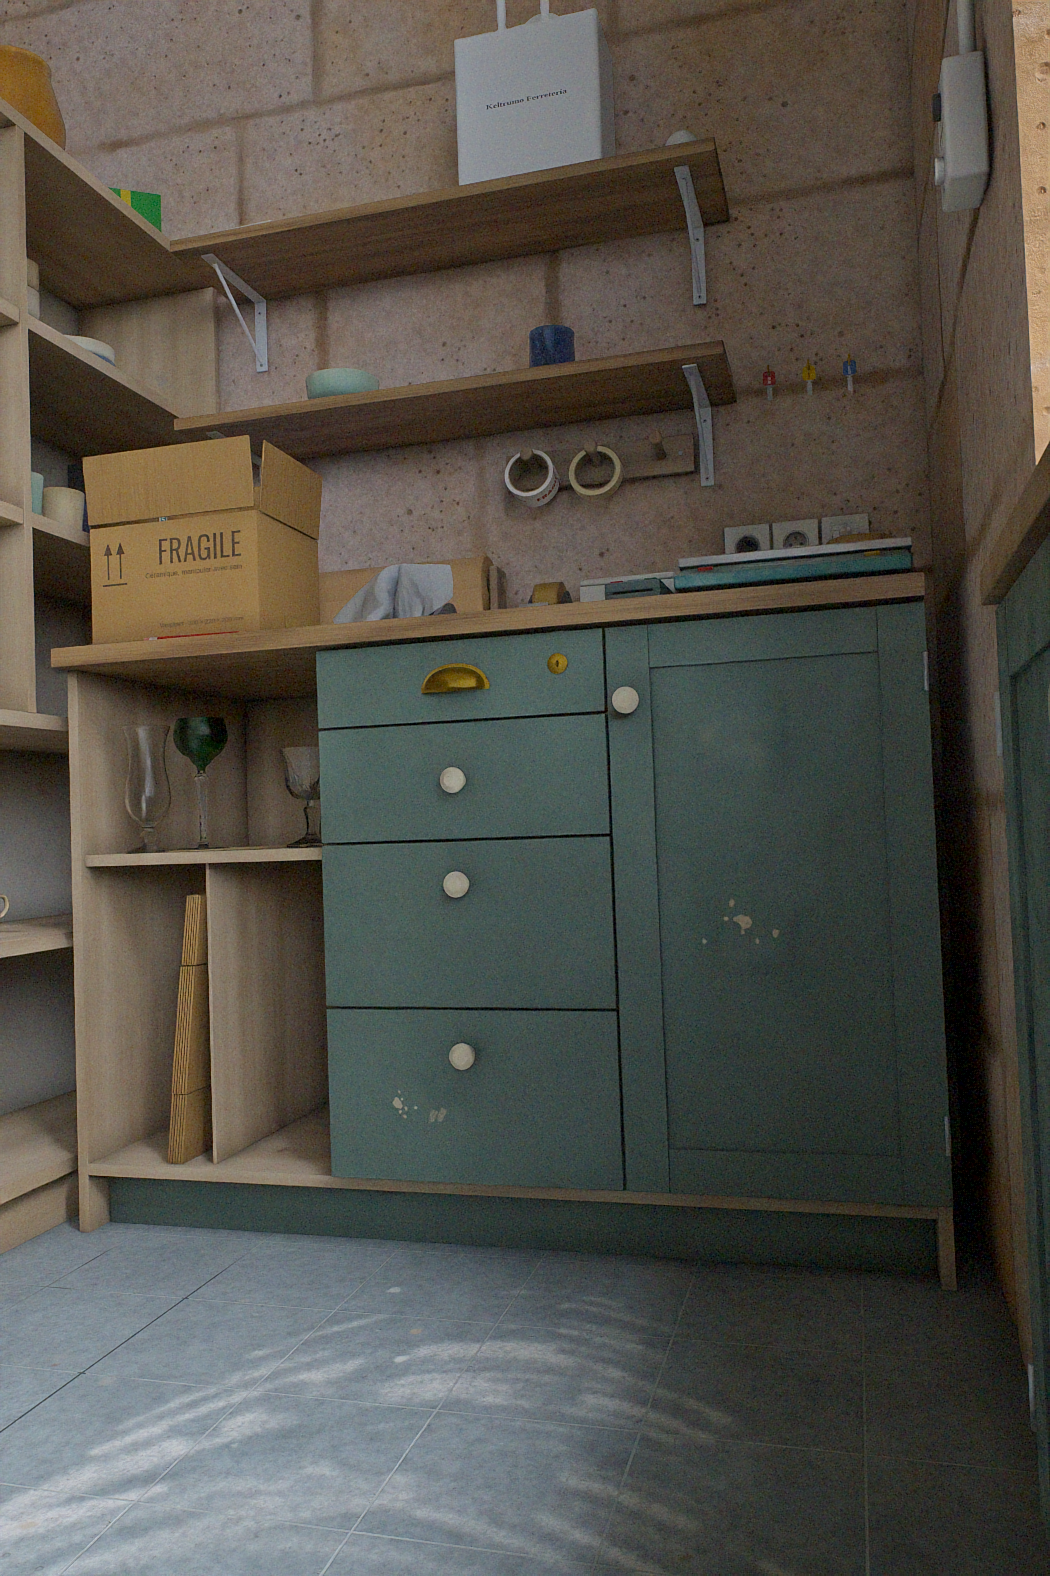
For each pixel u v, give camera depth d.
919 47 1.871
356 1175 1.702
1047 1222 0.824
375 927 1.703
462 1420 1.215
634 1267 1.617
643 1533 1.010
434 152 2.331
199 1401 1.276
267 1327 1.462
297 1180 1.747
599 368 1.973
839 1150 1.526
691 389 2.065
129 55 2.524
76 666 1.836
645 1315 1.458
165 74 2.500
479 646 1.671
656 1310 1.471
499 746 1.659
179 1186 1.856
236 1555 1.000
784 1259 1.604
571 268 2.247
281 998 2.044
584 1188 1.611
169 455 1.844
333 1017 1.717
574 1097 1.618
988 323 1.206
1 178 1.863
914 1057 1.500
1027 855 0.840
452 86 2.324
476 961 1.660
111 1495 1.099
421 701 1.692
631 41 2.229
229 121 2.457
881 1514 1.026
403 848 1.694
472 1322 1.455
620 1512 1.042
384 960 1.698
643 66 2.220
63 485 2.443
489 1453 1.149
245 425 2.177
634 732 1.607
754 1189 1.550
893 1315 1.432
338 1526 1.037
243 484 1.815
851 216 2.109
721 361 1.954
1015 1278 1.361
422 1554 0.992
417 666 1.695
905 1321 1.414
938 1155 1.489
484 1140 1.651
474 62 2.099
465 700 1.674
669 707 1.600
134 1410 1.261
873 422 2.091
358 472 2.356
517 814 1.649
